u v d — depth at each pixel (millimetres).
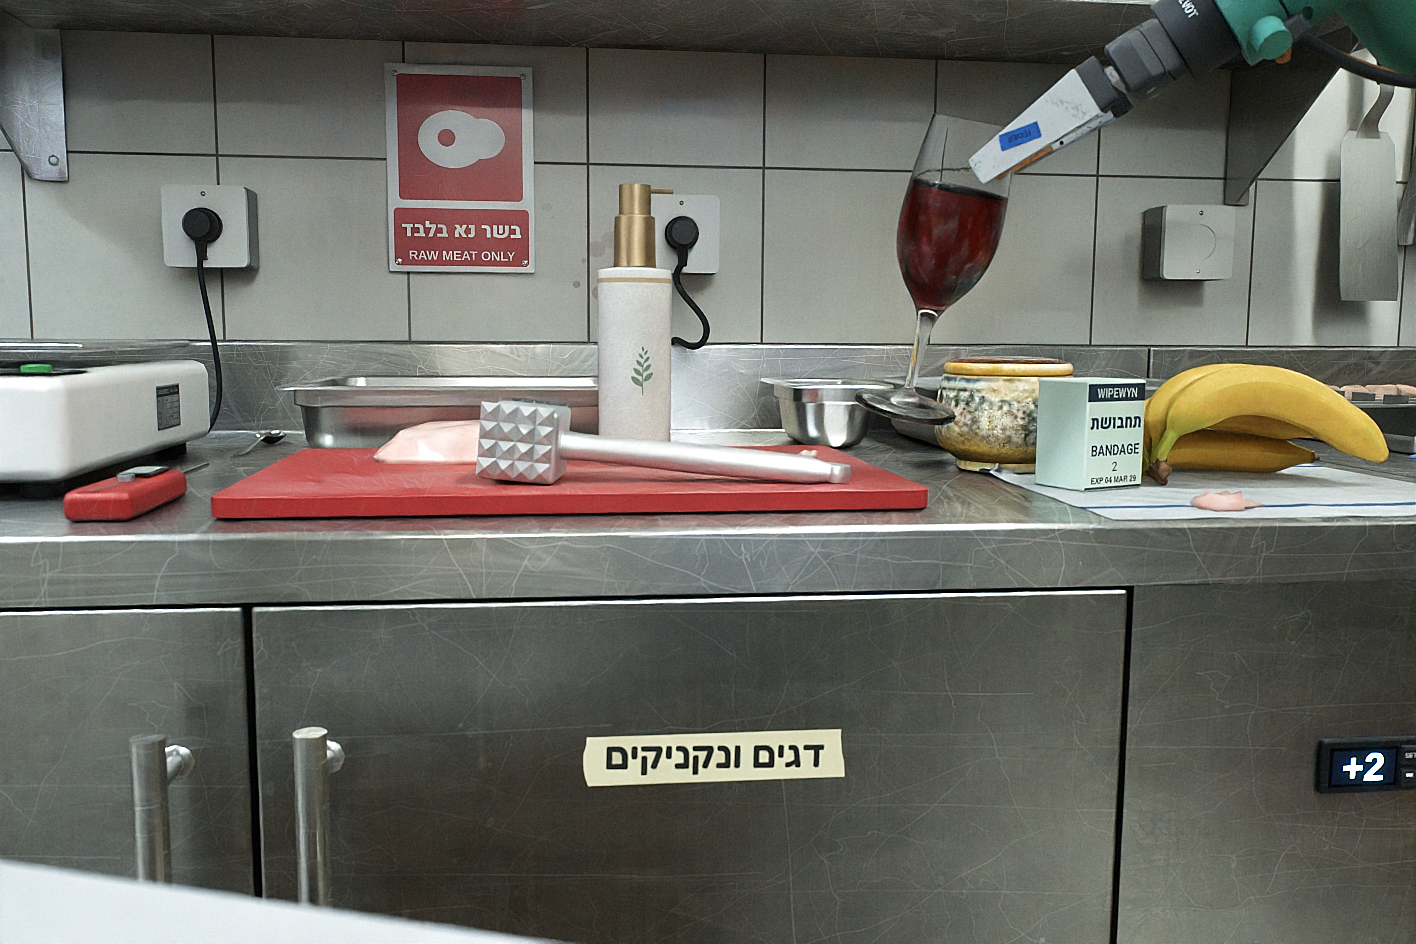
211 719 697
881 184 1409
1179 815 778
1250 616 767
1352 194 1433
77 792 693
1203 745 774
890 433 1386
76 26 1270
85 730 689
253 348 1318
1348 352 1471
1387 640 781
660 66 1364
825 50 1356
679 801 736
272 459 1072
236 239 1275
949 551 738
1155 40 715
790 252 1406
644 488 781
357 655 702
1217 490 899
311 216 1338
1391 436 1201
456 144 1339
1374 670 782
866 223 1412
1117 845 1433
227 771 701
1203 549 758
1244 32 703
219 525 716
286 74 1317
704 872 744
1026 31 1264
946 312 1436
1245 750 778
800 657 735
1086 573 751
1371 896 801
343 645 701
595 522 736
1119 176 1442
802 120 1390
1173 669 765
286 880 713
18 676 681
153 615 686
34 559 675
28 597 677
